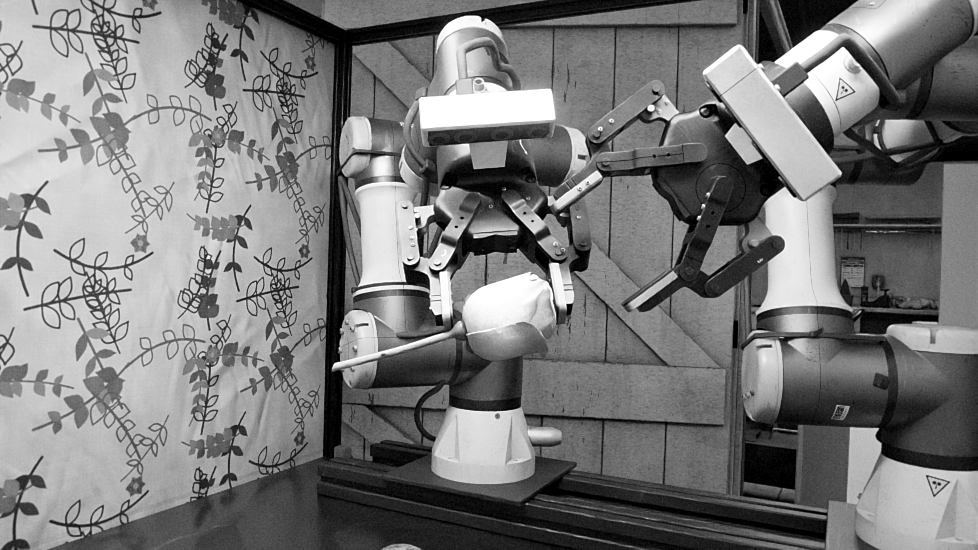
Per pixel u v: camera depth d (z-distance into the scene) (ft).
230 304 2.988
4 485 2.177
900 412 2.099
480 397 2.757
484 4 5.162
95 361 2.445
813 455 8.466
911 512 2.078
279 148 3.216
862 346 2.147
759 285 25.354
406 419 5.331
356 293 2.679
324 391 3.552
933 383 2.069
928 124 1.929
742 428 5.256
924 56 1.438
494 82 1.883
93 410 2.443
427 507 2.732
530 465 2.808
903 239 23.247
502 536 2.577
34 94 2.223
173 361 2.738
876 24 1.423
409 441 5.265
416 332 2.595
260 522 2.631
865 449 6.707
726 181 1.464
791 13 17.918
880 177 2.374
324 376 3.551
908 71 1.445
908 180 2.373
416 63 5.301
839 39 1.233
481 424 2.742
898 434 2.160
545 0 3.034
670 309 5.074
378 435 5.297
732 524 2.609
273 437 3.241
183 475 2.795
